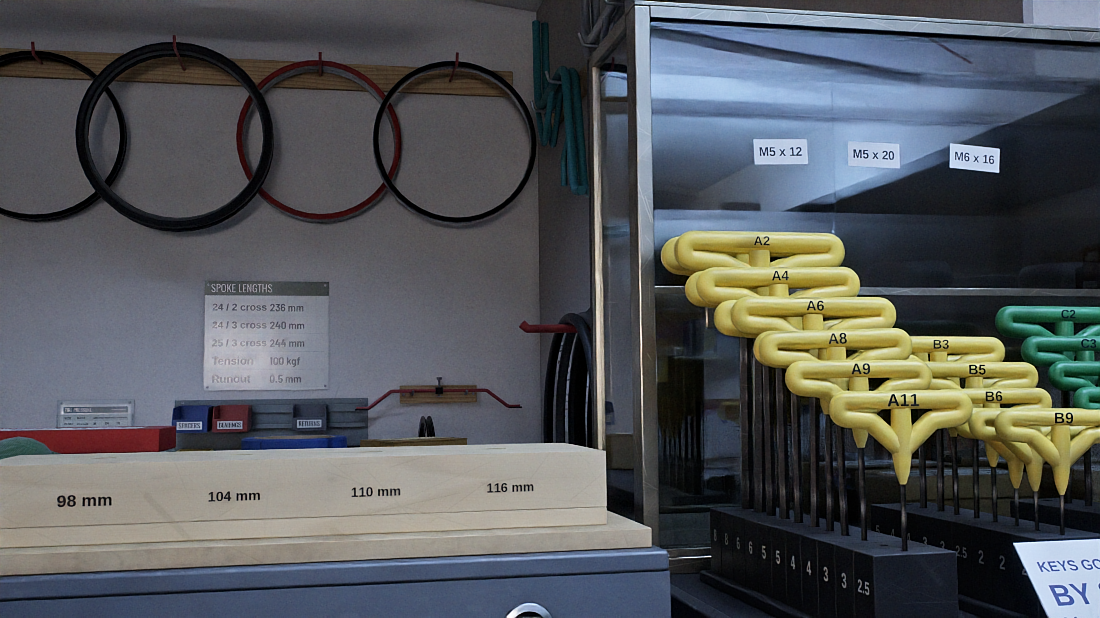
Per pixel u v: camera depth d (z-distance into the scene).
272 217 3.692
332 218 3.612
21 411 3.496
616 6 2.567
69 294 3.549
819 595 0.627
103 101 3.611
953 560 0.578
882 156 0.893
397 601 0.616
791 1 1.767
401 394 3.719
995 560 0.660
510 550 0.641
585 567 0.638
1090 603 0.598
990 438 0.660
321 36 3.766
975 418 0.661
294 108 3.731
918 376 0.631
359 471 0.647
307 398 3.673
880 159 0.893
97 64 3.597
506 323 3.823
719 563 0.779
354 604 0.611
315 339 3.687
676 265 0.801
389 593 0.615
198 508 0.626
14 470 0.607
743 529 0.737
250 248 3.670
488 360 3.801
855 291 0.738
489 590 0.626
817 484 0.688
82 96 3.599
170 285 3.612
